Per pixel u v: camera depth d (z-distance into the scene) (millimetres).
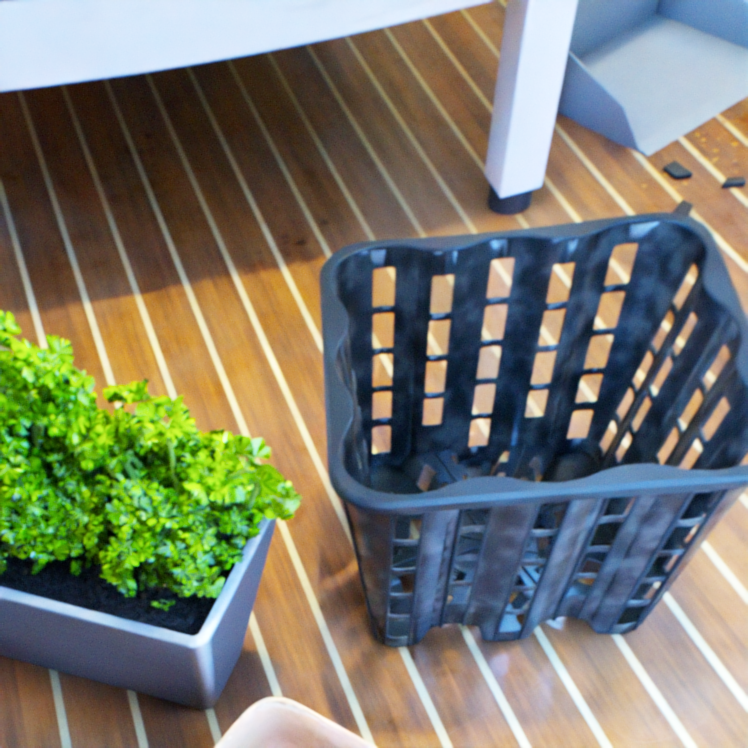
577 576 582
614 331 669
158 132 1074
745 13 1070
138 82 1135
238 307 892
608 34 1117
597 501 505
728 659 627
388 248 616
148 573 494
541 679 625
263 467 428
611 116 1006
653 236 618
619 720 603
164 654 499
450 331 653
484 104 1076
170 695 606
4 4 707
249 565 505
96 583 516
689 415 772
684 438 592
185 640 468
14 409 431
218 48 761
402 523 695
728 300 556
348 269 617
